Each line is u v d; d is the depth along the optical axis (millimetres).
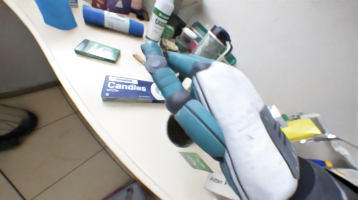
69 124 648
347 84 284
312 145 455
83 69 183
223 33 332
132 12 459
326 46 275
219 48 383
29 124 476
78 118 703
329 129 375
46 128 551
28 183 400
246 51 462
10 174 388
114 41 278
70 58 177
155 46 66
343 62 268
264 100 525
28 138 474
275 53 394
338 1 227
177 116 54
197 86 52
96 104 166
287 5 285
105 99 170
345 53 258
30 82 534
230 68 56
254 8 352
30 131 485
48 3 148
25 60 434
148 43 66
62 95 707
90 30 246
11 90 481
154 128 207
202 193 182
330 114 352
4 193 365
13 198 368
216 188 168
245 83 55
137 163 154
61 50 172
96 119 154
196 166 181
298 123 394
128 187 558
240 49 473
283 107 479
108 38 270
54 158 504
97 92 178
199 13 488
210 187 178
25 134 463
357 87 275
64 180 478
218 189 164
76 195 472
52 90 676
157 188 146
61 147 554
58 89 707
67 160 539
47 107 608
